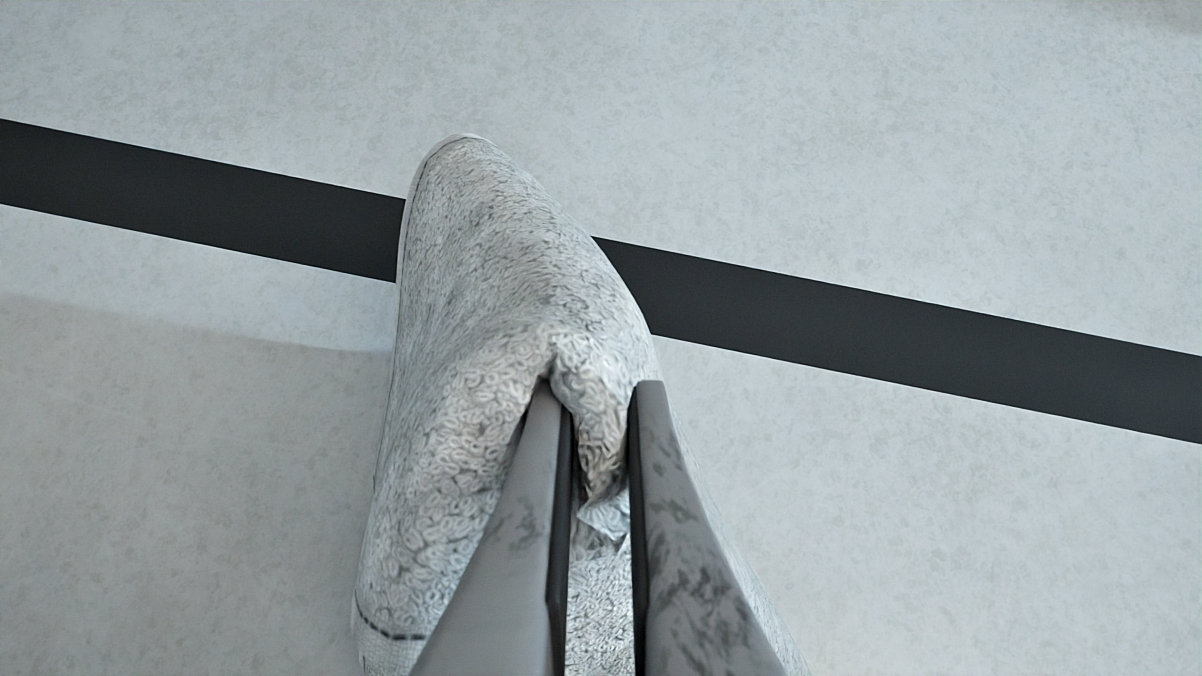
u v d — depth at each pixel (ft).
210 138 1.205
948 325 1.163
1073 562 1.073
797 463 1.098
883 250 1.193
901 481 1.096
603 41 1.280
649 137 1.233
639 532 0.303
